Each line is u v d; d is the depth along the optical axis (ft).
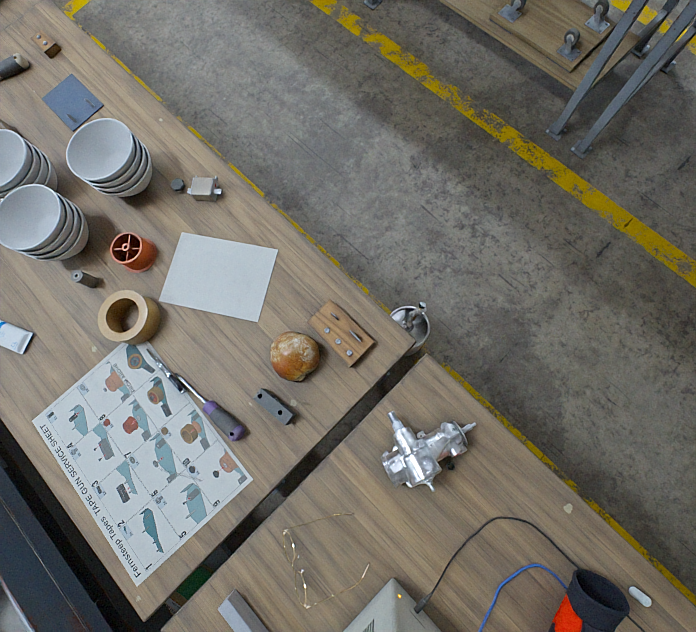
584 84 4.948
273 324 2.616
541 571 2.237
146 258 2.730
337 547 2.355
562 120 5.581
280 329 2.605
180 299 2.708
